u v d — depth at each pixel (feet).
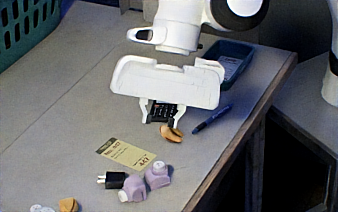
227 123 4.783
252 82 5.186
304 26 7.239
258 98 5.009
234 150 4.564
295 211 8.140
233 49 5.496
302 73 5.985
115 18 6.178
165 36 3.870
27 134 4.820
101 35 5.933
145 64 3.924
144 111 3.990
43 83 5.358
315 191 8.402
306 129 5.325
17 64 5.626
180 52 3.925
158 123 4.833
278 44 7.543
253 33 7.435
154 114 4.864
